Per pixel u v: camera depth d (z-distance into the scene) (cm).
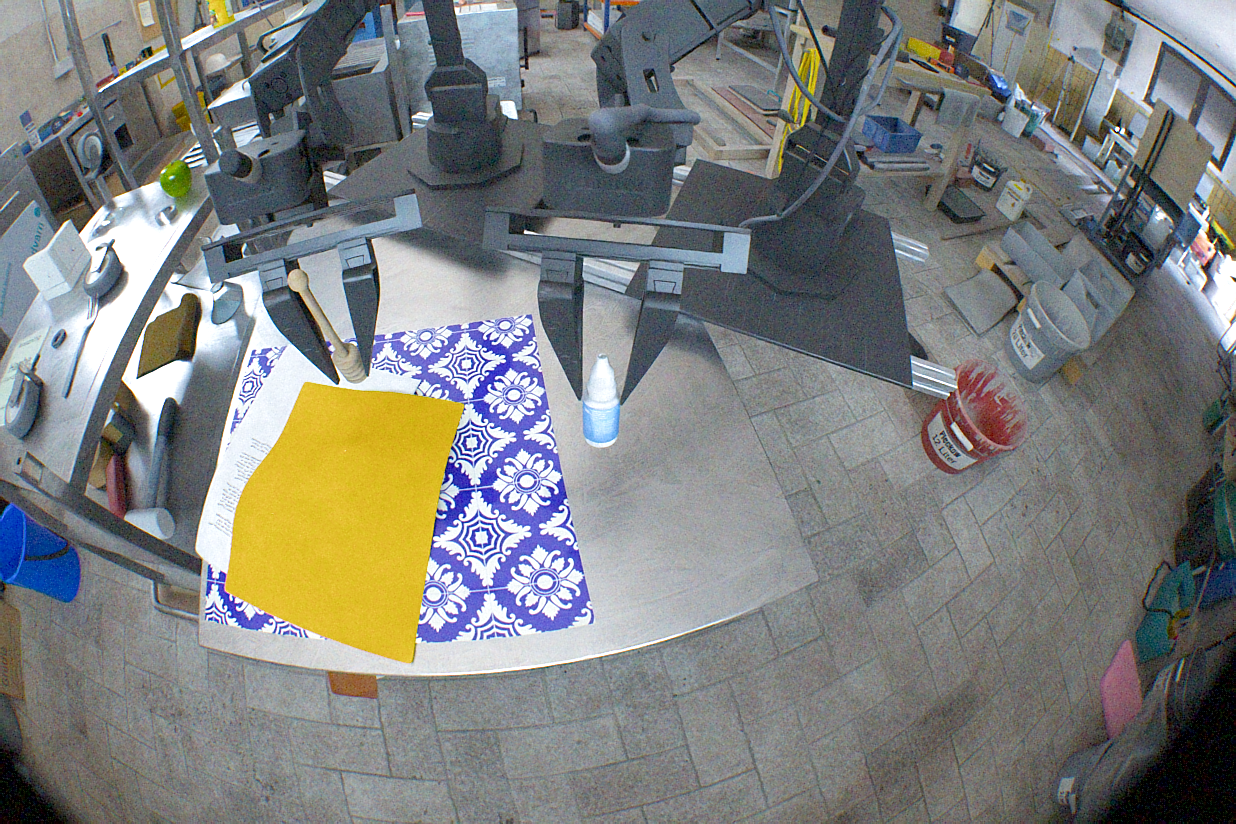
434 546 33.1
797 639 65.8
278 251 22.9
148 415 58.9
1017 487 80.3
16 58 66.9
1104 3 270.7
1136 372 97.7
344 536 31.3
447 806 37.7
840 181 46.6
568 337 24.6
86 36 118.3
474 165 70.6
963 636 54.3
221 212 14.5
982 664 46.1
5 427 21.4
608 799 41.7
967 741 30.8
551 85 288.6
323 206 24.2
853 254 58.5
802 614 70.0
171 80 227.3
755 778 42.1
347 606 27.6
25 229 69.1
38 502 53.9
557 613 29.4
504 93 202.0
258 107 23.0
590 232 66.8
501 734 52.8
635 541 34.6
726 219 62.2
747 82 315.0
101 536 37.0
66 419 27.2
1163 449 62.0
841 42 39.0
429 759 46.1
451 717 54.5
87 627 35.8
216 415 62.4
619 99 23.1
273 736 40.3
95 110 58.6
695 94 281.0
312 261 60.8
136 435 54.9
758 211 56.6
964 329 129.4
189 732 30.7
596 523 35.9
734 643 67.3
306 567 28.8
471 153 69.0
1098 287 108.4
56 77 103.7
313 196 21.7
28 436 22.8
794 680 58.6
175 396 63.5
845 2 36.1
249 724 40.3
